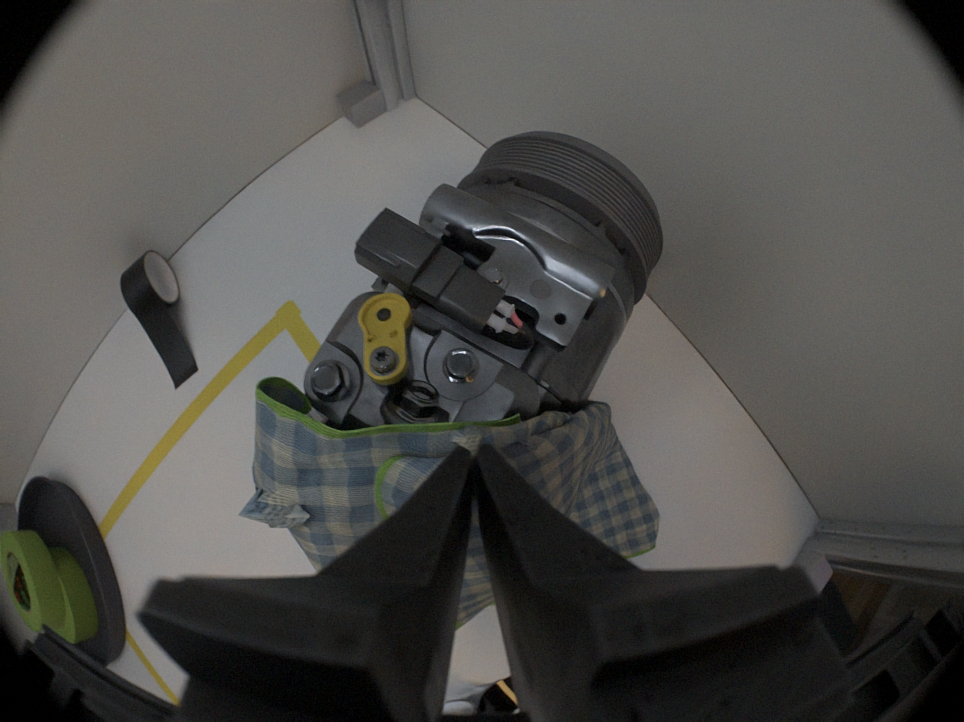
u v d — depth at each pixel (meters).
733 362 0.312
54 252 0.214
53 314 0.250
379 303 0.137
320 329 0.346
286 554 0.303
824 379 0.223
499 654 0.288
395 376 0.121
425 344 0.138
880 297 0.146
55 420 0.315
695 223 0.247
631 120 0.224
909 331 0.136
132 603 0.275
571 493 0.186
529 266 0.157
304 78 0.320
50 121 0.129
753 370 0.294
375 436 0.115
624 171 0.207
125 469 0.310
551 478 0.152
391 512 0.122
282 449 0.116
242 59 0.248
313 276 0.357
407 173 0.383
